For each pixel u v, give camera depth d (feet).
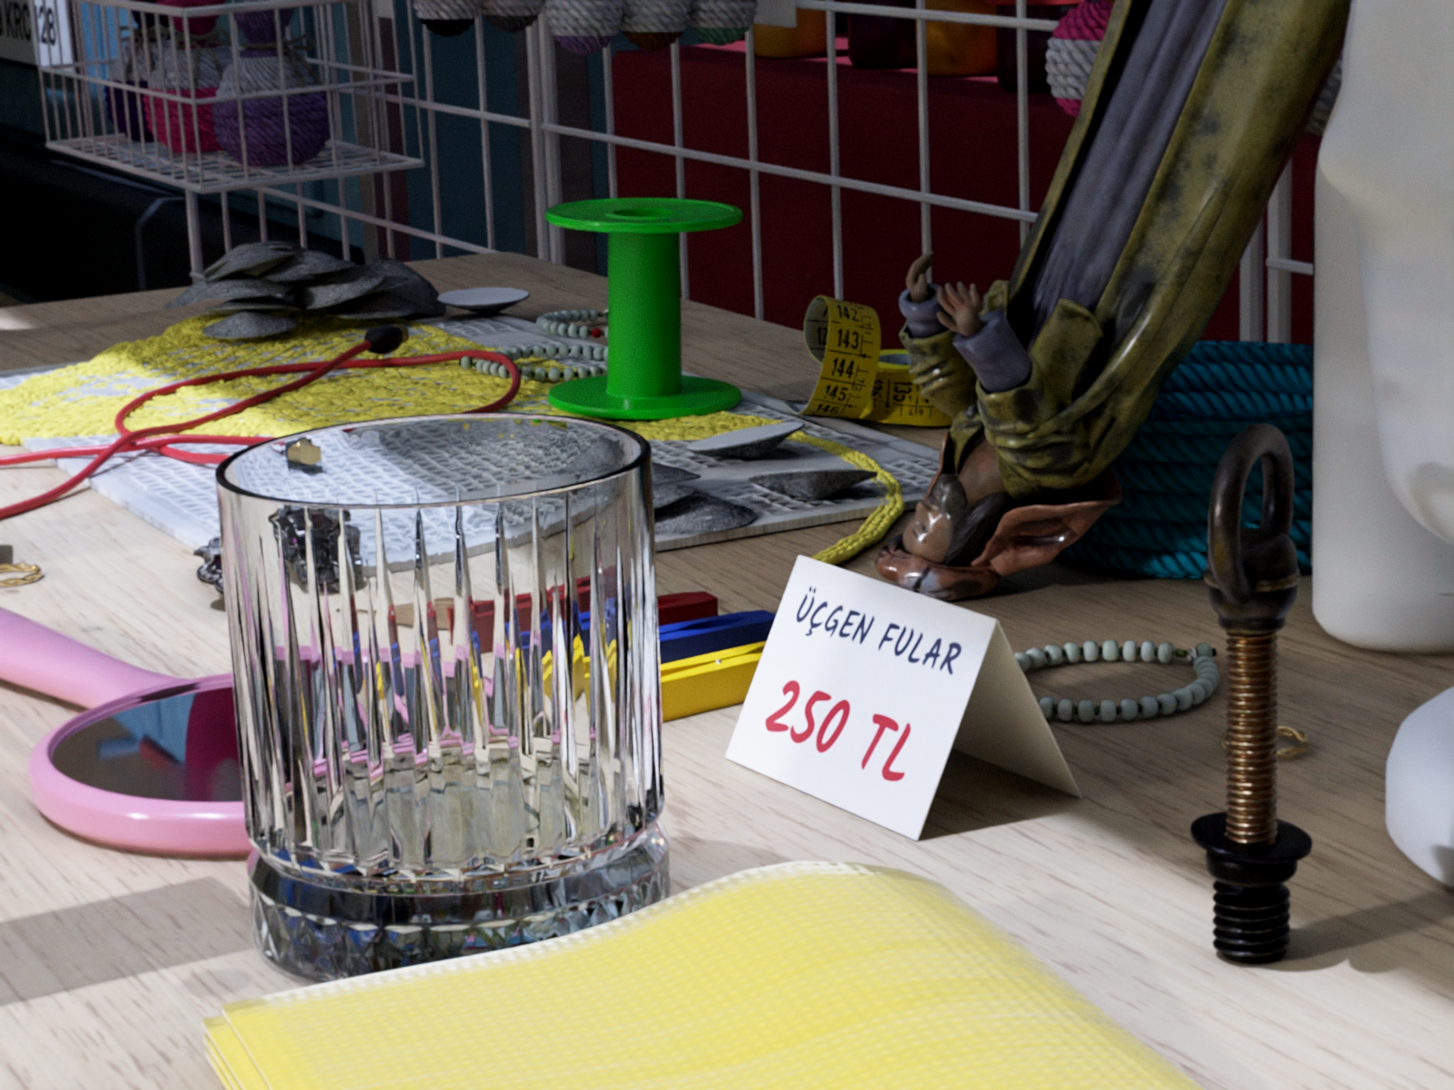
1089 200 2.680
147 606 2.885
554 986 1.842
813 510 3.108
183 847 2.185
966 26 7.410
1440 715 2.148
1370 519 2.540
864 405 3.492
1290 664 2.556
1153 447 2.779
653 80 8.333
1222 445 2.766
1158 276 2.639
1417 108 1.891
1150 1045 1.808
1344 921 1.988
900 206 7.292
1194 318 2.640
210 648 2.733
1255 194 2.621
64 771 2.291
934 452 3.358
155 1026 1.894
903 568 2.787
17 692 2.621
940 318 2.610
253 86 5.741
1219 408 3.113
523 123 5.340
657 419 3.574
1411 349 1.939
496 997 1.829
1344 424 2.537
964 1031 1.728
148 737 2.366
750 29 4.608
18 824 2.281
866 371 3.467
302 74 5.779
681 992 1.813
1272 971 1.911
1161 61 2.634
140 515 3.239
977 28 7.417
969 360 2.607
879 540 3.024
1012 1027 1.739
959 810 2.230
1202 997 1.875
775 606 2.798
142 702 2.459
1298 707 2.440
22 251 14.064
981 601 2.788
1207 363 3.119
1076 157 2.693
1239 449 1.829
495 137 10.964
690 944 1.867
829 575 2.334
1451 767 2.051
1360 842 2.132
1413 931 1.967
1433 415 1.943
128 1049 1.861
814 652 2.320
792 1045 1.732
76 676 2.545
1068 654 2.573
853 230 7.479
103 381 3.955
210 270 4.341
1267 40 2.582
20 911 2.101
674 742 2.414
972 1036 1.722
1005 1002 1.773
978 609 2.761
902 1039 1.720
